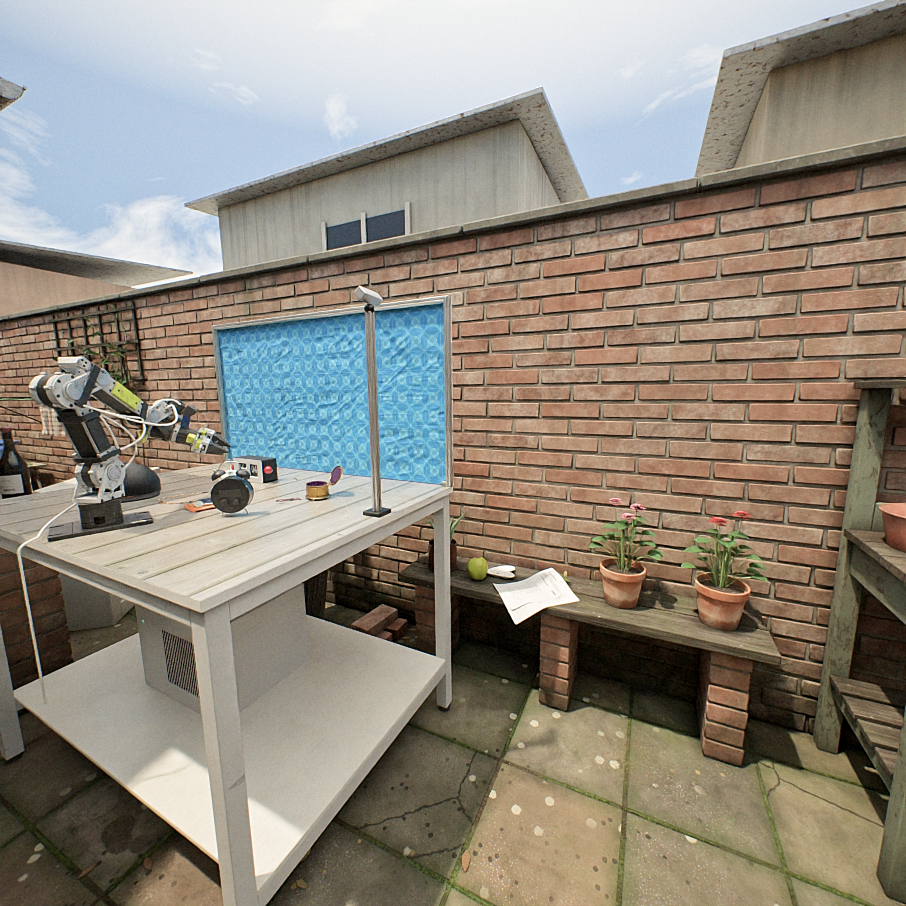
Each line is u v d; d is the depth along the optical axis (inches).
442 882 42.17
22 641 64.18
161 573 32.01
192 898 41.00
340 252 81.46
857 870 42.84
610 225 61.48
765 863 43.61
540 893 41.14
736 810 49.04
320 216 170.92
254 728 50.30
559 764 55.31
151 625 55.11
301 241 176.97
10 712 55.76
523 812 49.06
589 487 68.45
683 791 51.42
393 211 156.27
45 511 49.35
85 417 40.01
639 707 65.08
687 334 59.15
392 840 46.09
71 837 46.73
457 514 79.80
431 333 58.66
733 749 54.40
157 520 45.44
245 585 30.69
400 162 152.22
